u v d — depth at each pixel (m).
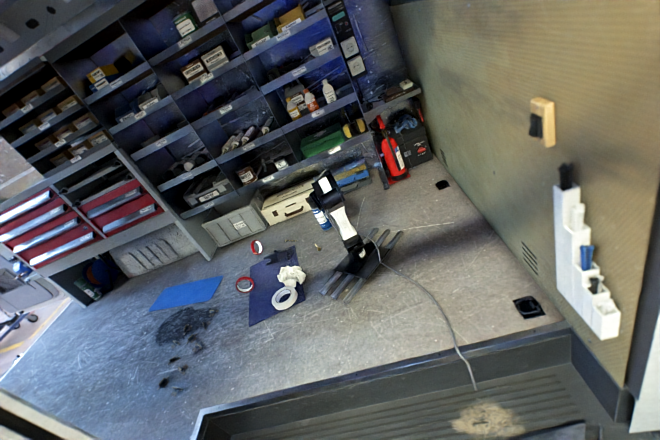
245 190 1.934
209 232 2.191
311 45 1.789
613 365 0.724
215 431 1.203
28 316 4.634
